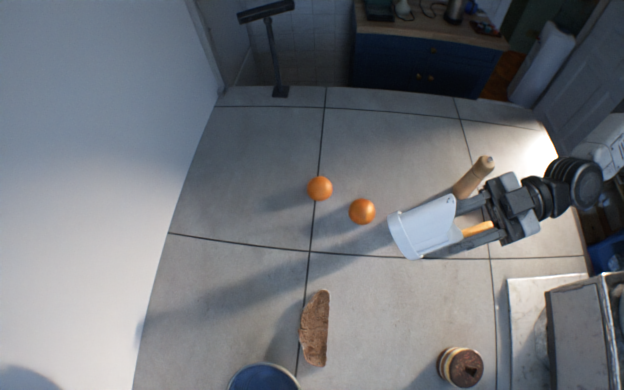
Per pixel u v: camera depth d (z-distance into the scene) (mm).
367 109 854
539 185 276
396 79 1443
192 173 773
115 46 423
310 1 1438
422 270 587
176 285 605
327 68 1911
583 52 1232
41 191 302
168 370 497
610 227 1155
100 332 408
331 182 725
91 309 394
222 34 1082
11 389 197
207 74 836
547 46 1460
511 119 806
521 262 562
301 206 696
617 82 988
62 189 344
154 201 618
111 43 411
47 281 304
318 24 1583
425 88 1459
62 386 287
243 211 699
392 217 290
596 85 1170
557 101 1589
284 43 1739
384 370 482
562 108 1539
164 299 586
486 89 2133
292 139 809
